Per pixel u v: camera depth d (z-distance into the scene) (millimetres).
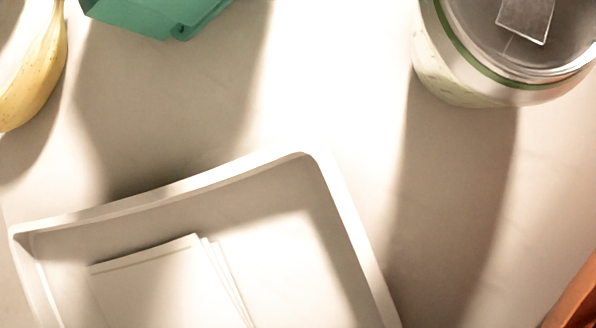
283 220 180
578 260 83
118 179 244
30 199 284
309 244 168
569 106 120
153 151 237
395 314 115
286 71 210
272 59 216
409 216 150
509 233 117
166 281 193
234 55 229
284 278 167
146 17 227
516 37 63
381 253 150
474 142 146
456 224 135
